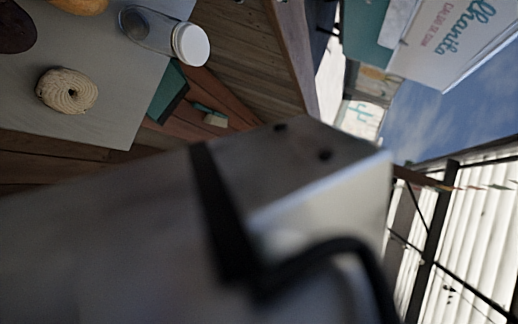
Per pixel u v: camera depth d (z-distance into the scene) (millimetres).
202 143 80
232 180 58
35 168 921
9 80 236
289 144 76
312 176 57
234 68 1029
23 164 882
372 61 3881
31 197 59
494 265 1708
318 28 3812
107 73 321
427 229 2420
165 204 51
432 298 2341
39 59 252
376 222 79
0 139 801
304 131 85
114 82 334
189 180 60
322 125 89
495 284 1608
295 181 56
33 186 935
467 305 1847
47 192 60
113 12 303
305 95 1057
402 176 2407
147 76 380
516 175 1770
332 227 63
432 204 2964
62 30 262
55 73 258
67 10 234
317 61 4621
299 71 850
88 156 1097
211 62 1061
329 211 59
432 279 2416
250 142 80
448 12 2416
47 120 276
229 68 1054
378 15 2831
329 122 10511
